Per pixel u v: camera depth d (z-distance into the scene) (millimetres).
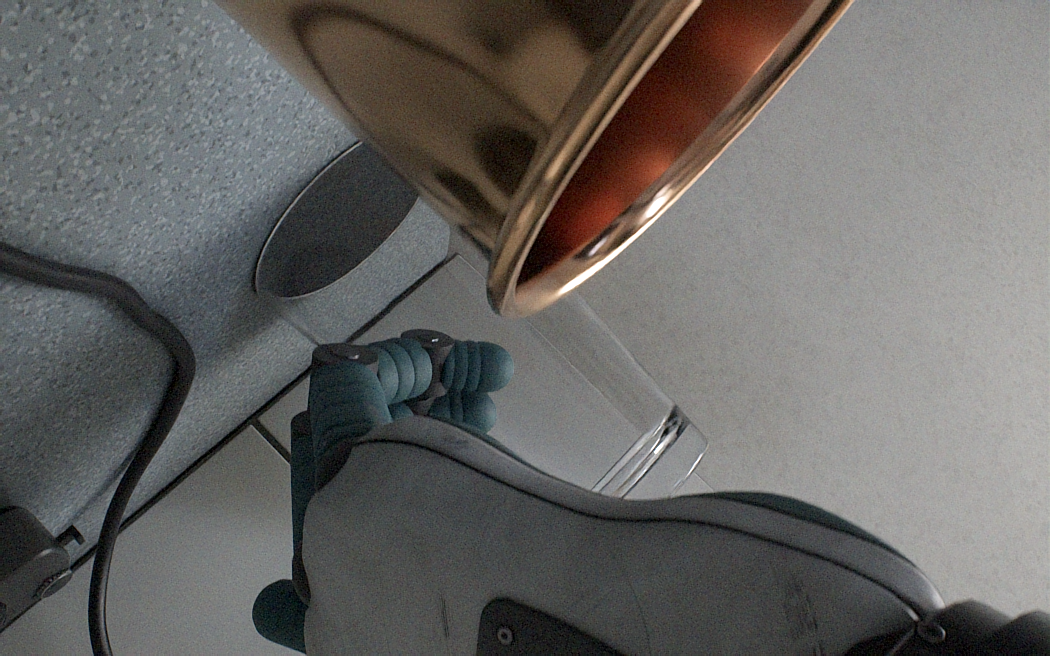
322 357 193
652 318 454
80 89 167
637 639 120
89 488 311
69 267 200
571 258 135
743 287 471
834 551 119
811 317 472
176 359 279
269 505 376
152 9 166
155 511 366
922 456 453
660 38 70
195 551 363
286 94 222
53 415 252
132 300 227
